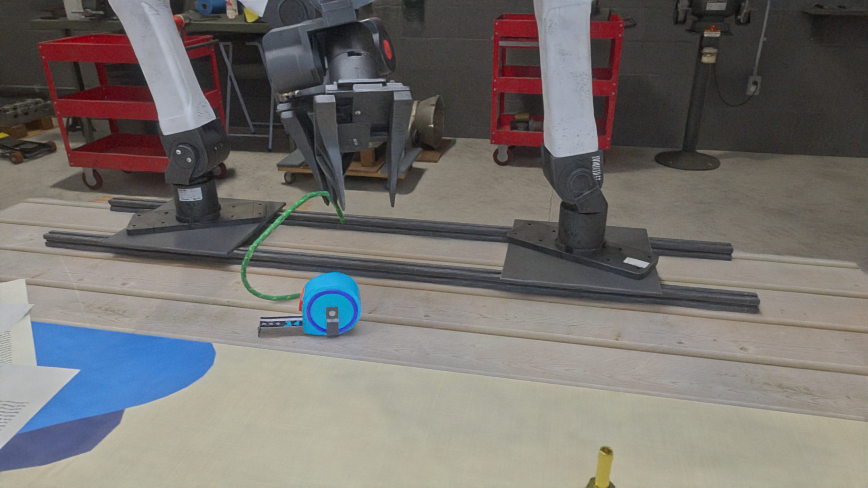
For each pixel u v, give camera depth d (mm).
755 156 4084
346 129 678
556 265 814
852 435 561
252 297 796
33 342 703
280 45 693
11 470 529
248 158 4115
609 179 3690
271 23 775
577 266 811
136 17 814
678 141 4233
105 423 582
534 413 591
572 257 821
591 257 813
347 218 979
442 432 568
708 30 3573
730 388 624
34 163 4045
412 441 558
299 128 742
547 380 638
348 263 839
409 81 4441
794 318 742
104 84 3686
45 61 3238
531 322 738
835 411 592
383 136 713
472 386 628
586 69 725
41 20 3908
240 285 825
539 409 596
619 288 758
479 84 4348
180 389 627
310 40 700
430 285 822
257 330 726
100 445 556
